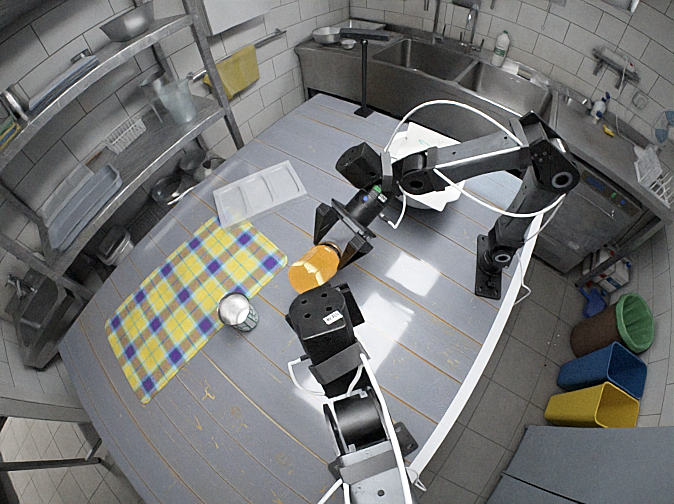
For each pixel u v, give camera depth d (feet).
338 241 2.445
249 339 2.057
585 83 3.376
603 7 2.070
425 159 1.503
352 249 1.698
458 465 3.655
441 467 3.676
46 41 1.349
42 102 1.222
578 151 3.041
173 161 4.071
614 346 3.054
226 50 3.616
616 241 5.153
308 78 5.286
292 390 1.867
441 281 2.223
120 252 3.129
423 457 1.597
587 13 2.356
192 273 2.342
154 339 2.046
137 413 1.736
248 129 5.145
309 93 5.785
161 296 2.241
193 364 1.959
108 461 3.546
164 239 2.559
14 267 2.164
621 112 3.190
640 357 2.981
